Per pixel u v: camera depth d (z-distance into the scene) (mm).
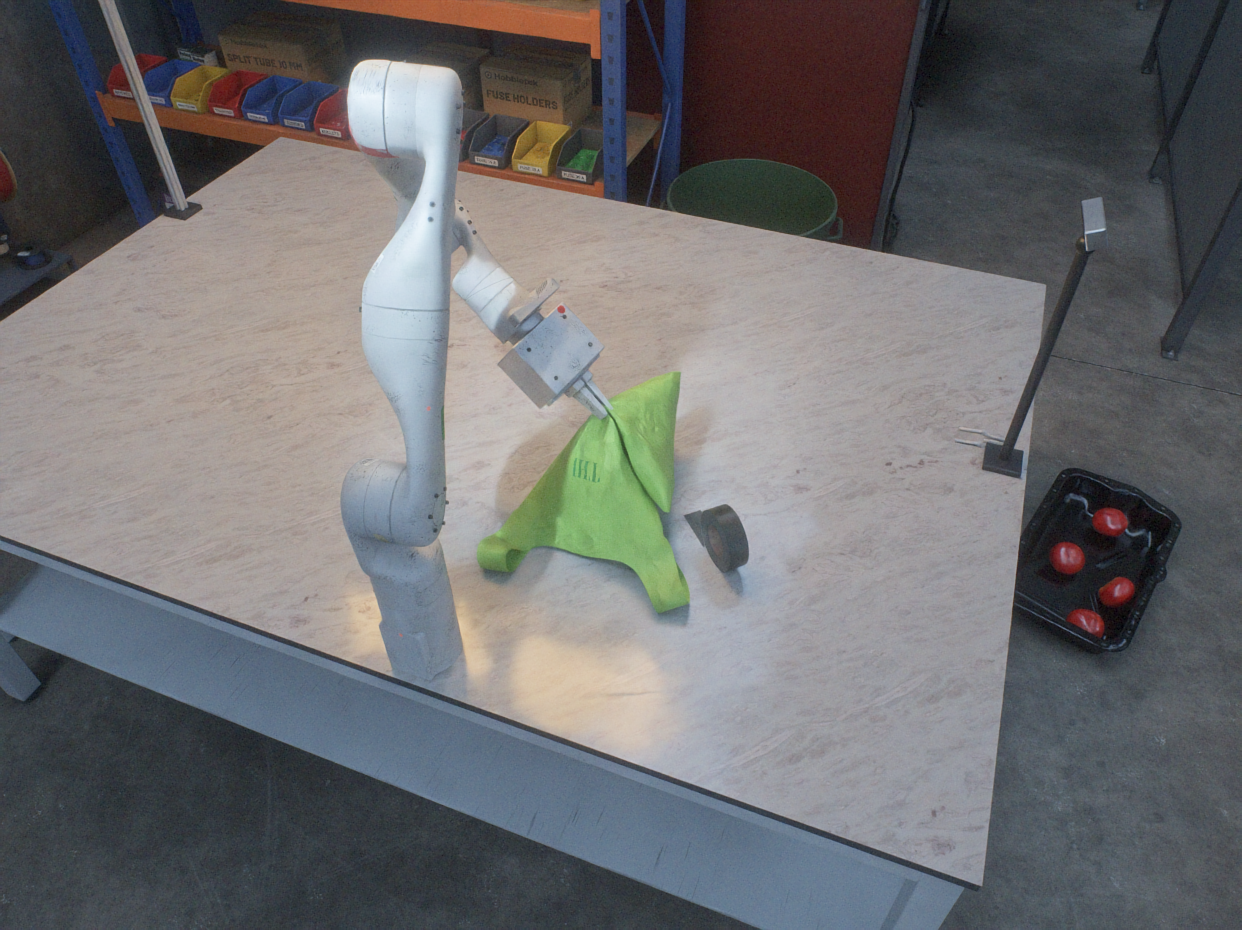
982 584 1327
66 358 1694
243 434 1547
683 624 1272
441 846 1787
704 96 2910
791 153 2933
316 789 1869
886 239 3271
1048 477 2539
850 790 1099
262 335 1750
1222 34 3310
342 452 1517
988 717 1171
